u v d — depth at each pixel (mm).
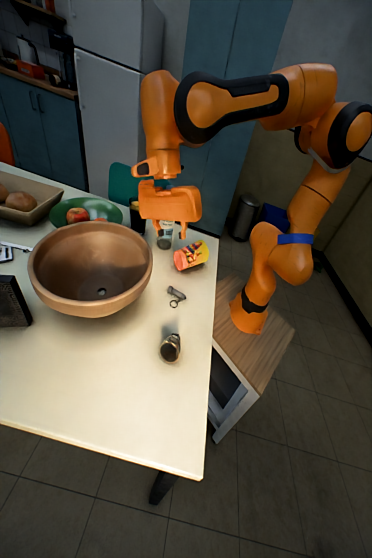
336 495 991
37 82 1730
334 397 1375
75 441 331
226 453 987
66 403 361
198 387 444
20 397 349
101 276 579
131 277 572
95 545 700
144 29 1515
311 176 564
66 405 359
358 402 1400
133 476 843
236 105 365
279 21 1444
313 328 1816
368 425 1299
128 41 1505
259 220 2629
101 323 487
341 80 1904
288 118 444
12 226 635
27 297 482
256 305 748
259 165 2396
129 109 1740
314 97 428
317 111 454
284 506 908
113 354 444
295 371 1437
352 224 2436
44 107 1832
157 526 767
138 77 1613
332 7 1677
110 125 1828
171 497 831
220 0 1430
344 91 1943
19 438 830
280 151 2287
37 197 764
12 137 2023
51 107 1824
